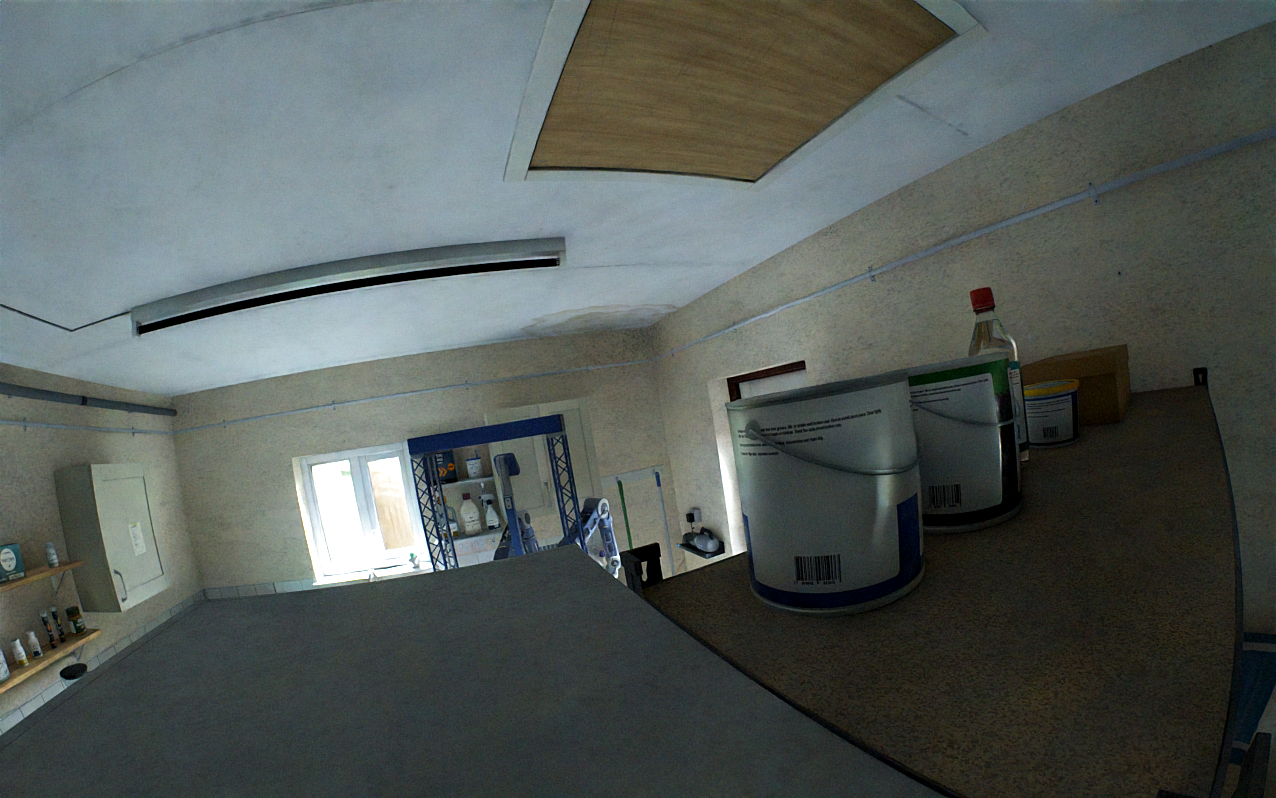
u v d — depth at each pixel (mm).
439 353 2720
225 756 105
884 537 270
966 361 338
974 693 149
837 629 257
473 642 252
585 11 490
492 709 176
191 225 652
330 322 1642
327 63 448
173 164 460
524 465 2567
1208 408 331
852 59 629
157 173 453
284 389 2315
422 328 2113
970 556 292
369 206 902
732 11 520
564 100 707
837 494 275
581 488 2677
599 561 2725
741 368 2294
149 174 441
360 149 686
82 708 81
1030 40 469
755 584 334
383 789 113
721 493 2641
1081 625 151
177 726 111
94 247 495
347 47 435
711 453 2690
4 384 521
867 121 859
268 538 2181
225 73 360
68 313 622
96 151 304
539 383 2944
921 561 289
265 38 345
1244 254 311
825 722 171
